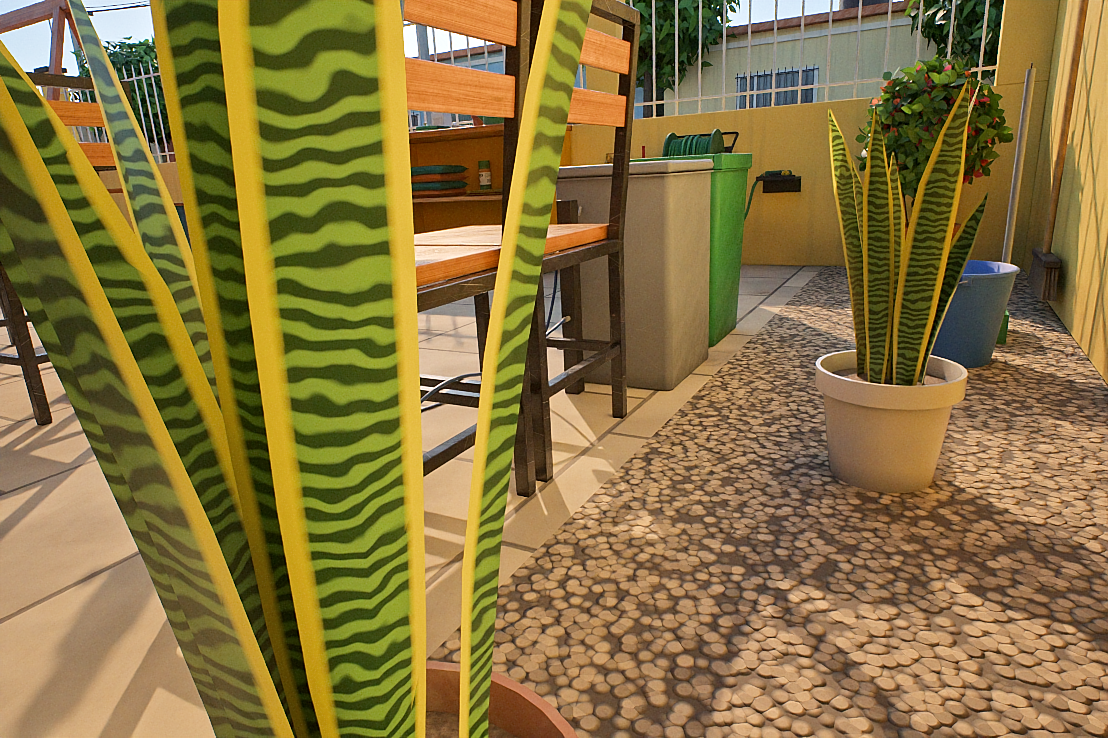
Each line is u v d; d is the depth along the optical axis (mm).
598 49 1251
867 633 838
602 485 1271
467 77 930
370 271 244
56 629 933
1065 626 831
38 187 146
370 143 228
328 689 297
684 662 806
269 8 205
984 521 1076
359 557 278
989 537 1030
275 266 234
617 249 1490
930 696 735
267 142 219
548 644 849
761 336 2296
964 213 3357
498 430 310
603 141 4154
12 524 1246
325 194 225
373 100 224
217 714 292
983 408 1547
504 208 1103
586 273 1803
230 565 340
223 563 198
